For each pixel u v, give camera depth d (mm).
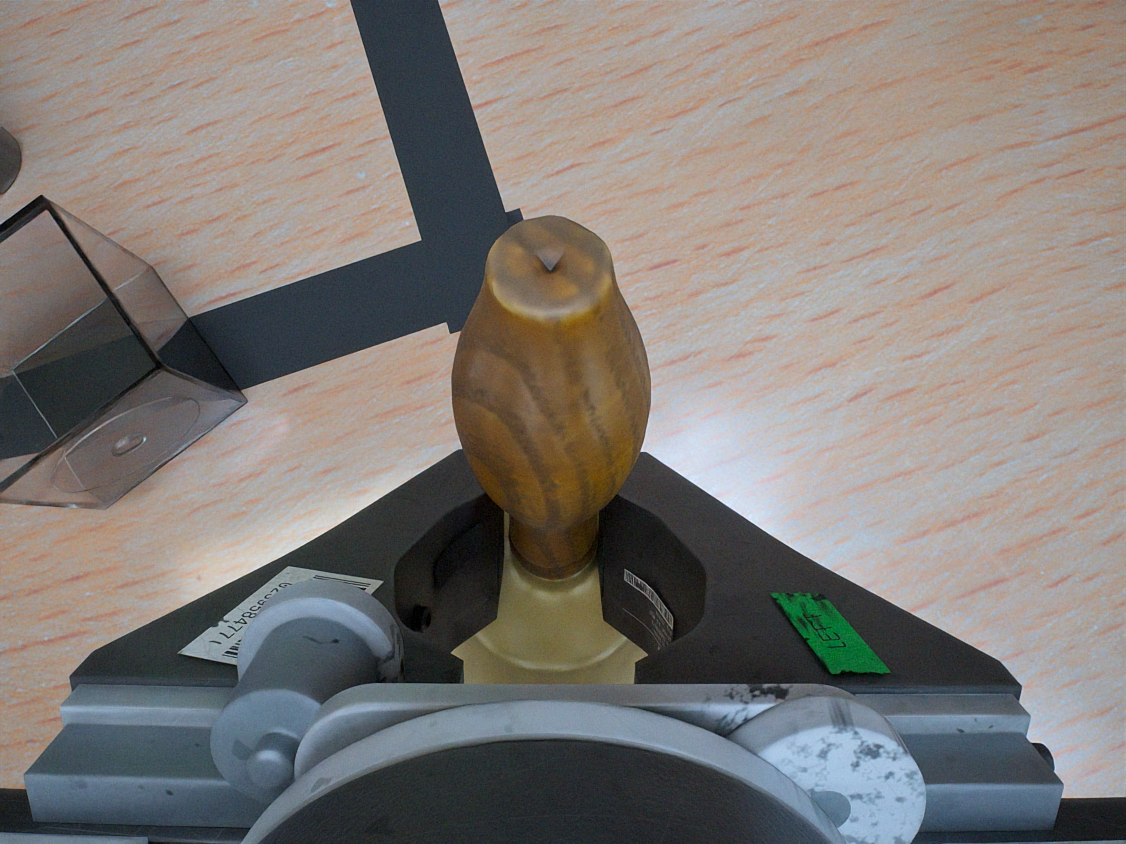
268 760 69
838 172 370
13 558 353
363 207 371
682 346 361
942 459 353
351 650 81
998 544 348
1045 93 373
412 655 95
